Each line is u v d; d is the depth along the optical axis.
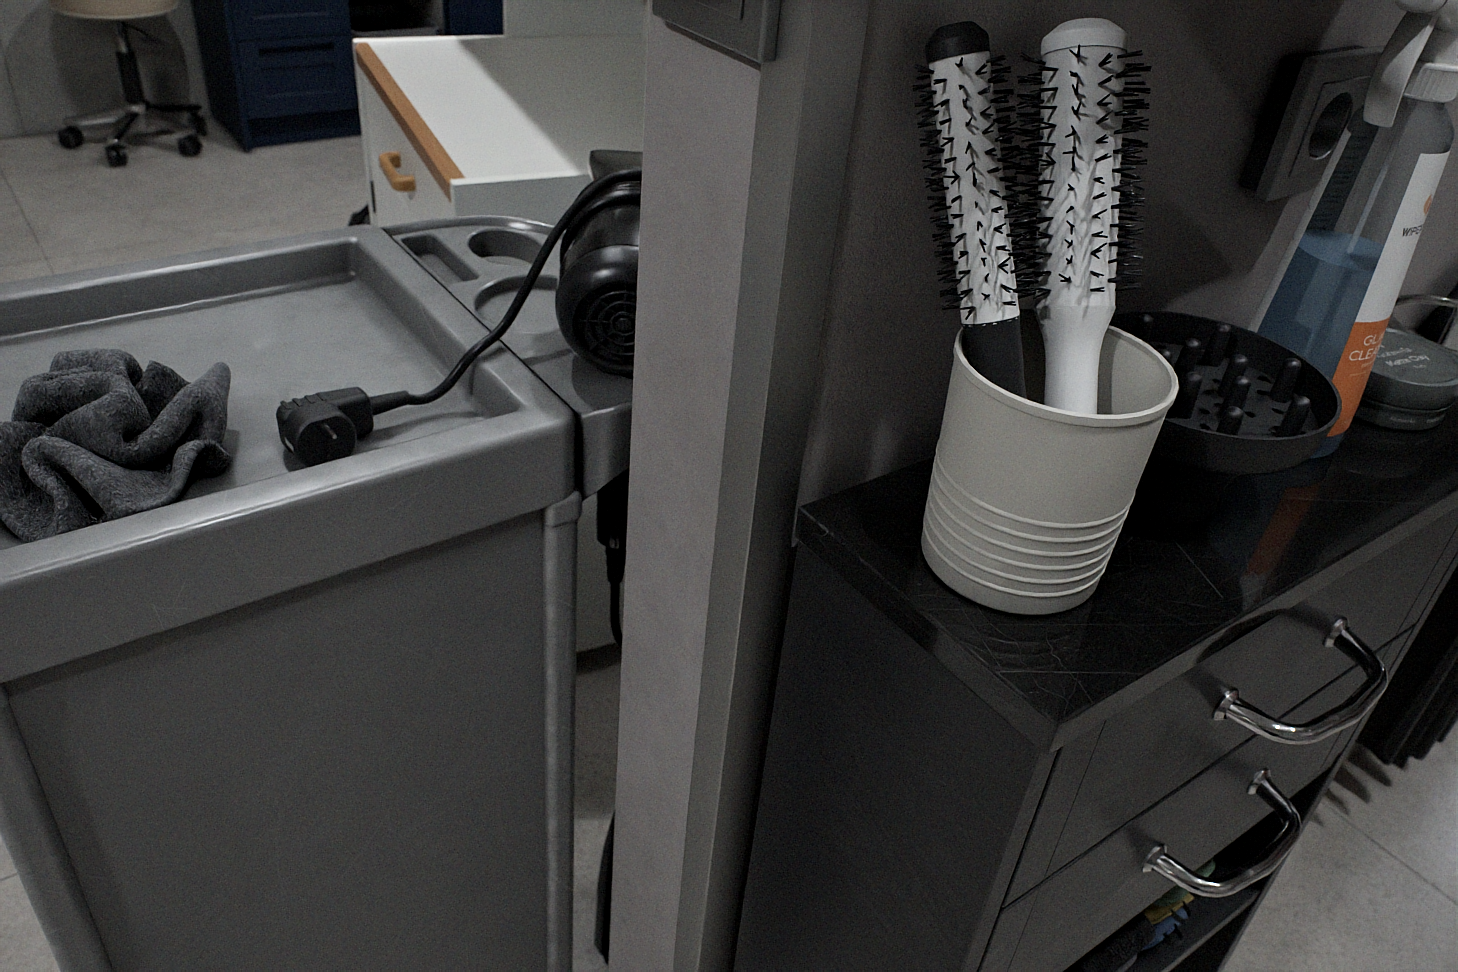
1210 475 0.550
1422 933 1.481
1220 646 0.532
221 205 3.048
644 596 0.707
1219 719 0.602
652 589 0.695
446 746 0.765
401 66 1.561
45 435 0.608
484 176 1.252
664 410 0.621
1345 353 0.611
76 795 0.610
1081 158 0.481
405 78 1.519
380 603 0.667
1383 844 1.597
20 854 0.601
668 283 0.581
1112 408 0.526
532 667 0.775
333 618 0.652
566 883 0.924
